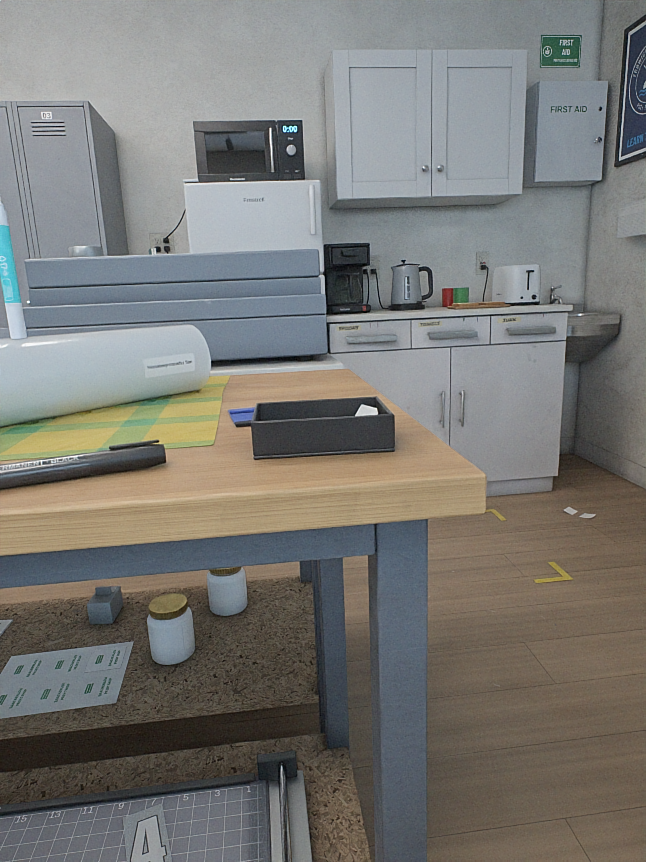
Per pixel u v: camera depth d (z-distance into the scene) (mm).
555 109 2797
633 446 2851
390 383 2560
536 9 2820
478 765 1218
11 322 580
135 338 663
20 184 2339
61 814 894
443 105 2593
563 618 1737
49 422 602
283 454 436
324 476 389
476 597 1875
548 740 1277
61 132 2312
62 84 2663
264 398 692
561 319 2582
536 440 2707
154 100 2722
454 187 2682
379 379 2550
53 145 2320
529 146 2895
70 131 2315
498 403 2641
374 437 436
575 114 2814
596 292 3070
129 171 2780
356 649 1631
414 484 376
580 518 2463
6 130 2288
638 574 1976
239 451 461
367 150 2608
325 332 1023
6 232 563
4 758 1293
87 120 2313
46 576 398
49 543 357
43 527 354
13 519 351
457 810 1116
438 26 2788
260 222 2297
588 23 2862
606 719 1330
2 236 561
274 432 431
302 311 1009
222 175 2414
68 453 475
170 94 2723
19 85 2644
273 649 1319
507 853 1027
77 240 2412
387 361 2535
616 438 2984
